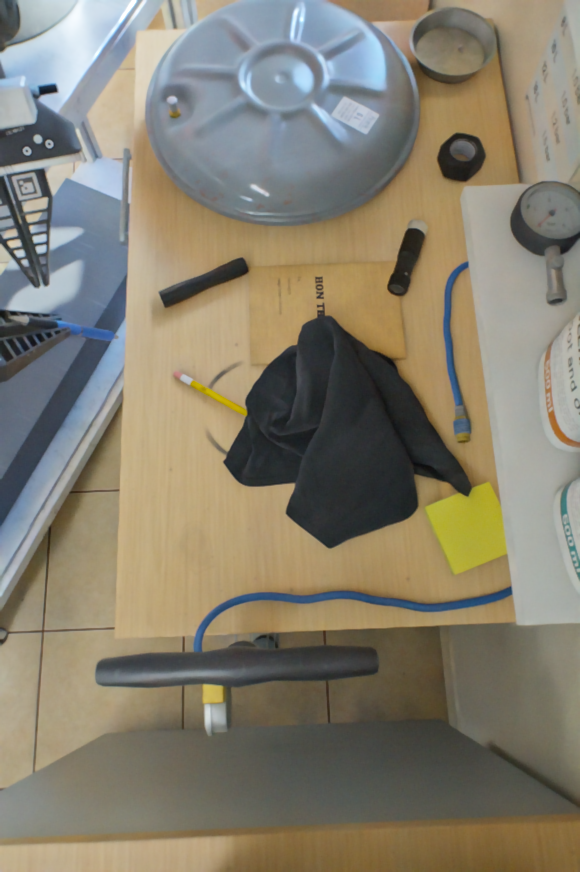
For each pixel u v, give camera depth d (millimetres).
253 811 701
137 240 793
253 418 706
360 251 787
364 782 810
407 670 1355
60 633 1381
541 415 490
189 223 800
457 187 812
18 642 1377
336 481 695
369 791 765
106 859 604
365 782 809
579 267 530
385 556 682
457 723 1257
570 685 738
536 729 850
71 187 1406
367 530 677
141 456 715
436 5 1215
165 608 669
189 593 673
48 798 796
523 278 528
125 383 740
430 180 815
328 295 765
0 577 1273
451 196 808
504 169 819
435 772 847
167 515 696
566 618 452
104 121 1762
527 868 600
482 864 601
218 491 703
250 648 551
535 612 453
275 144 730
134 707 1338
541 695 828
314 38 775
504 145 829
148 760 1008
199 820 676
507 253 535
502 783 776
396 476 682
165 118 763
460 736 1103
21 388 1274
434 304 765
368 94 751
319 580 675
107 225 1378
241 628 662
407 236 765
